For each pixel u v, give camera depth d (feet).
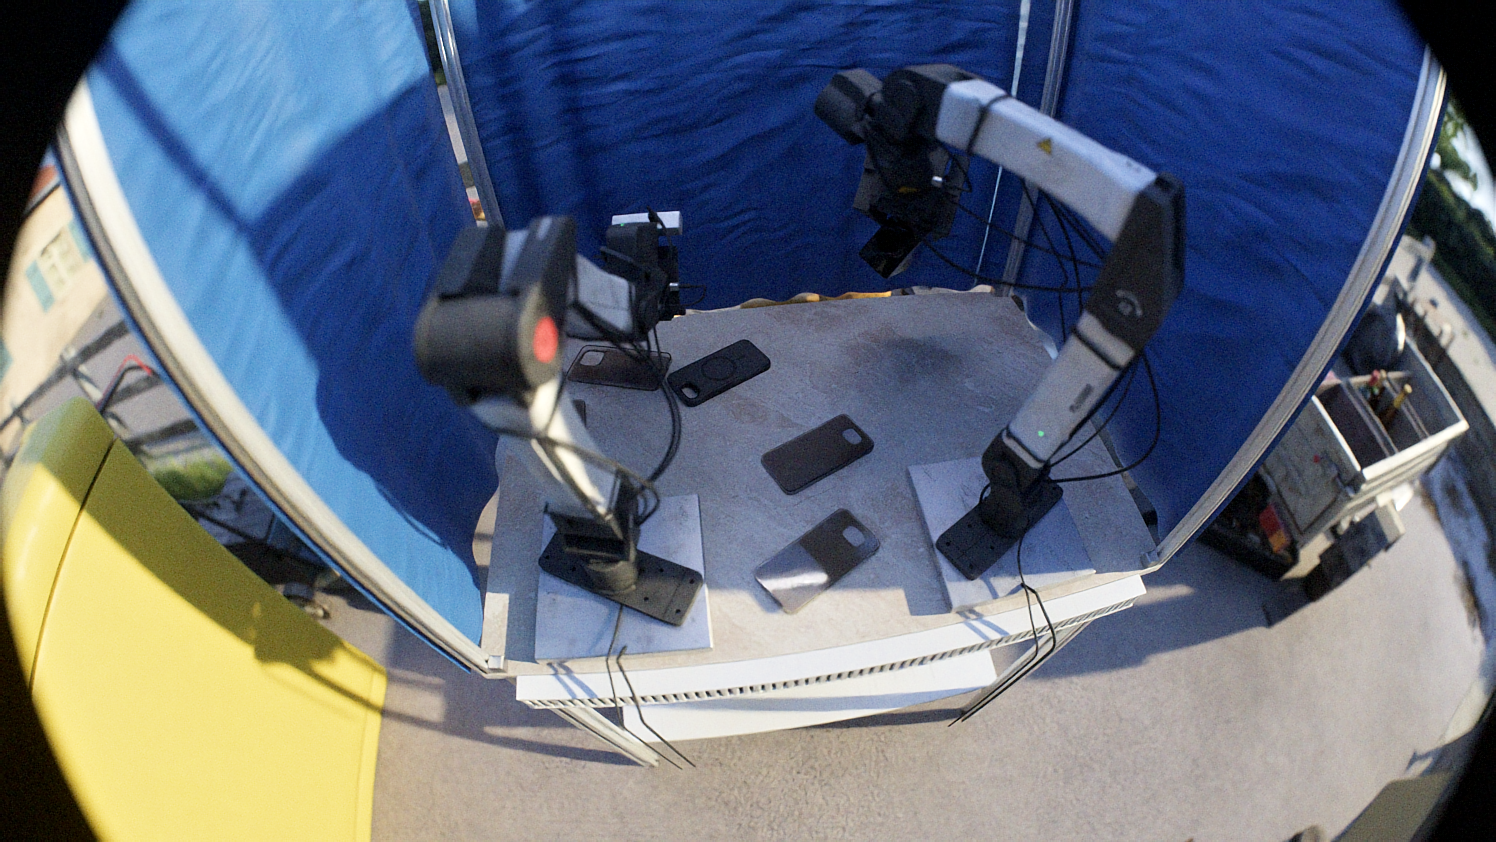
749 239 2.989
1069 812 3.712
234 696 2.477
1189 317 1.825
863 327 3.109
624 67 2.118
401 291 1.738
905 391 2.788
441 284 1.095
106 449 1.615
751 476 2.486
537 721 4.489
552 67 2.058
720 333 3.105
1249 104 1.163
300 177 1.079
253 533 4.318
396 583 1.380
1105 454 2.493
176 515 2.260
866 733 4.418
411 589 1.576
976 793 3.968
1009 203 2.895
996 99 1.211
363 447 1.442
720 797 4.092
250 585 2.960
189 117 0.566
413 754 4.143
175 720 1.796
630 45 2.039
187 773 1.714
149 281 0.513
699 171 2.582
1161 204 0.958
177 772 1.623
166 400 7.981
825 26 2.054
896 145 1.502
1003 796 3.916
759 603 2.107
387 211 1.604
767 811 4.005
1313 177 1.002
